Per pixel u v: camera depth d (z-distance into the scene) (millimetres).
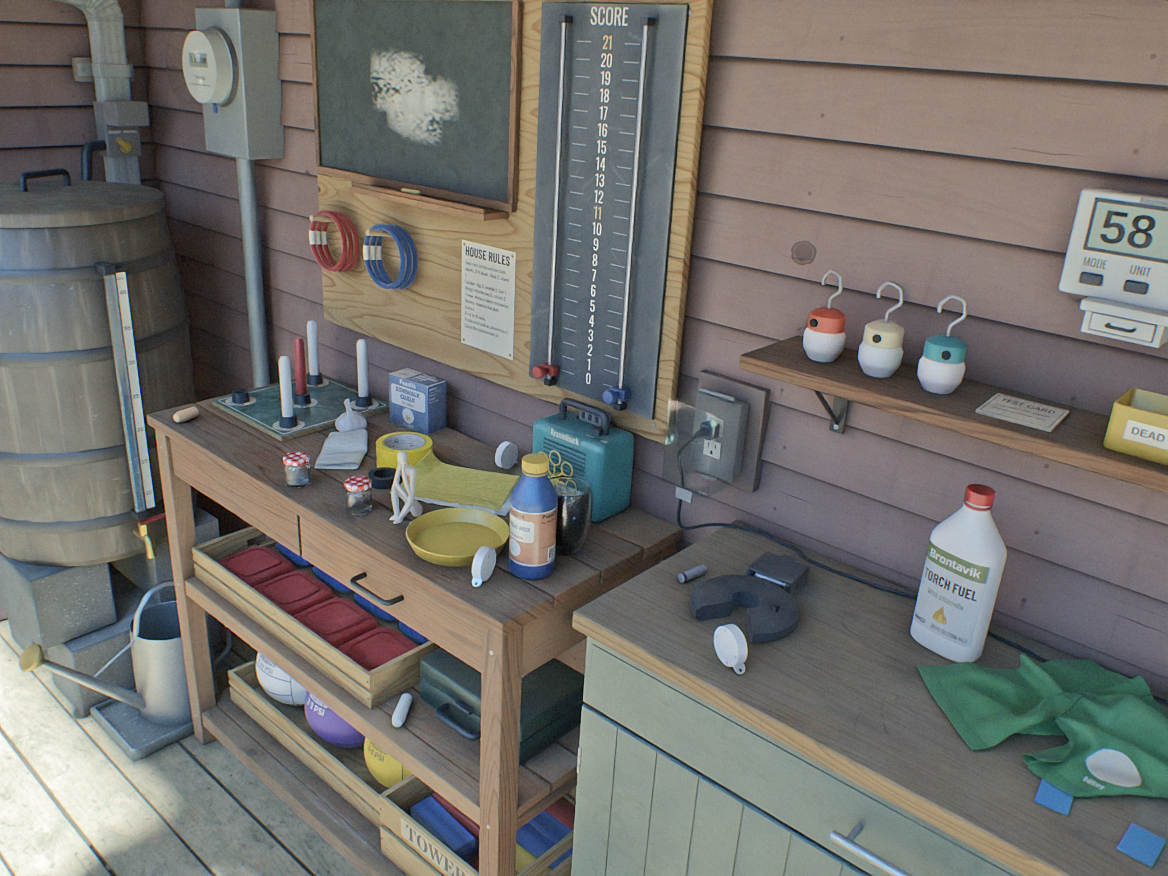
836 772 1096
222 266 2596
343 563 1657
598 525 1661
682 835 1315
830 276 1403
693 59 1421
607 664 1330
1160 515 1181
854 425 1436
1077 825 994
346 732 2095
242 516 1880
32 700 2436
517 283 1791
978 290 1267
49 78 2454
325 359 2379
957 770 1066
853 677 1220
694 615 1323
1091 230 1113
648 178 1523
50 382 2092
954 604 1239
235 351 2685
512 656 1420
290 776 2105
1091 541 1250
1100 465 1061
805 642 1289
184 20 2421
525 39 1629
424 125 1842
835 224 1388
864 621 1345
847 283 1387
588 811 1443
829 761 1095
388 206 1991
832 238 1394
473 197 1792
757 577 1415
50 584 2272
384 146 1939
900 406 1205
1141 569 1215
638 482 1775
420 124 1849
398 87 1864
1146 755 1067
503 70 1670
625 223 1577
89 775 2204
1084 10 1107
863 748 1093
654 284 1568
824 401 1384
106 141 2517
